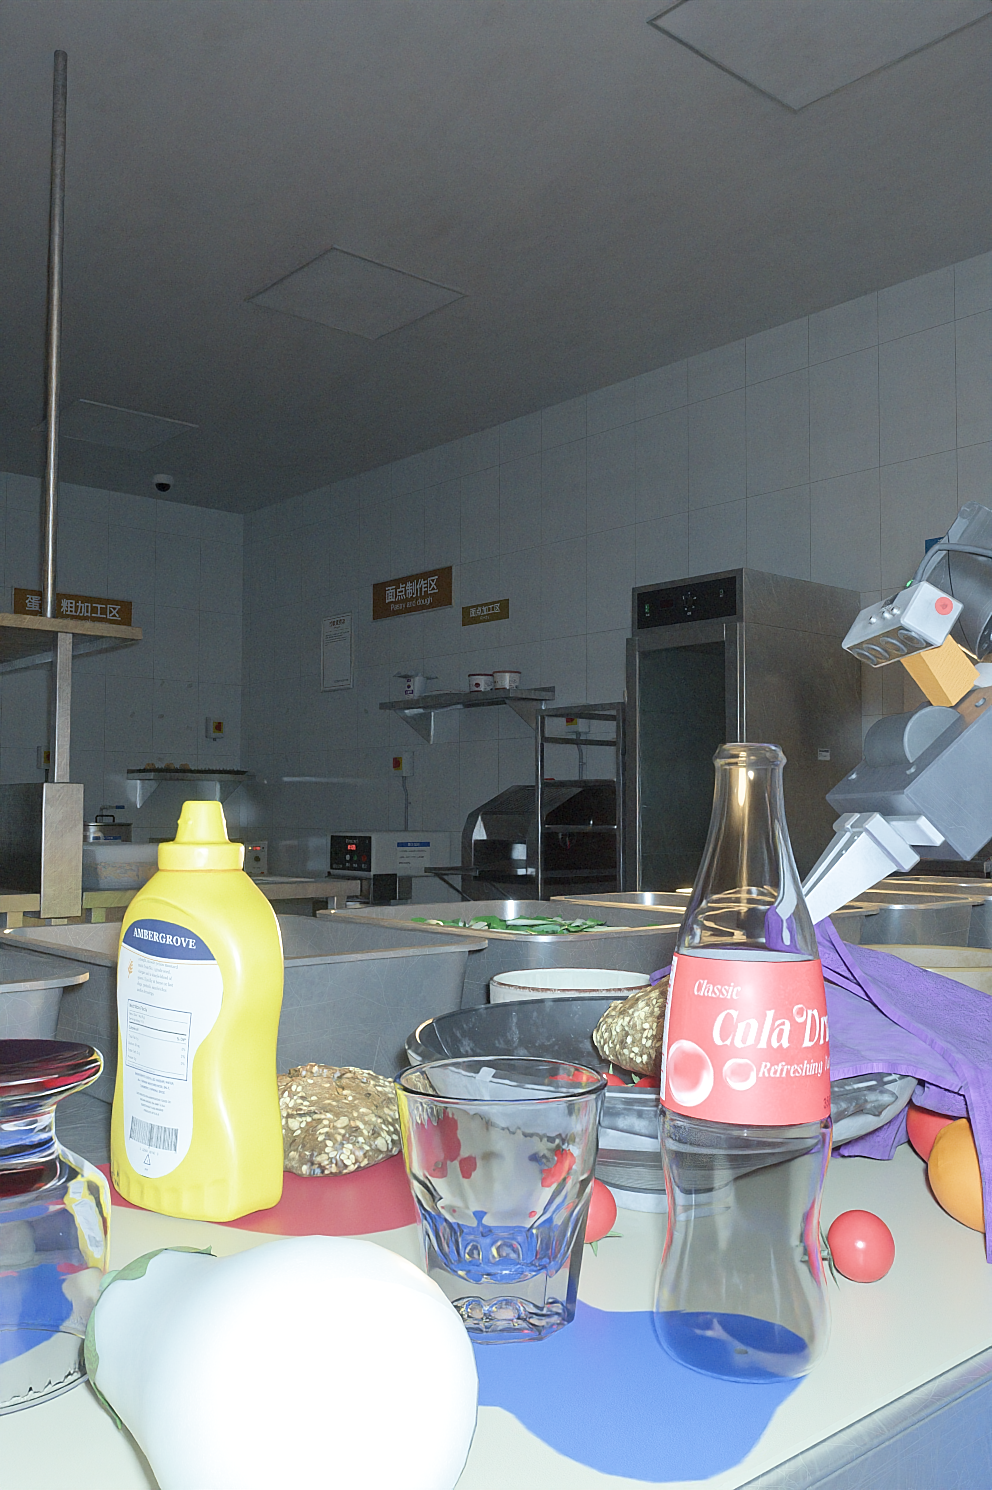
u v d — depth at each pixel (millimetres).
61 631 2979
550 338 5028
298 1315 283
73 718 7237
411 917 1210
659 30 3031
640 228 4082
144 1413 308
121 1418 356
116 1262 517
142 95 3334
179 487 7351
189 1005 574
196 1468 279
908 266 4358
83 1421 382
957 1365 431
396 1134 663
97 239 4173
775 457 4880
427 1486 280
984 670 661
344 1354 278
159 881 589
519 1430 377
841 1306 473
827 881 647
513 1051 698
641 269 4389
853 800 680
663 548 5303
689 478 5208
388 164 3684
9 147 3597
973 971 950
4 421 6120
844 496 4637
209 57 3165
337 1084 687
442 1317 299
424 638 6538
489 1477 351
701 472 5160
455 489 6386
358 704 6972
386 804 6739
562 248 4228
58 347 3104
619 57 3160
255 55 3156
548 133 3514
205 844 591
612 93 3318
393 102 3363
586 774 5602
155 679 7581
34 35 3078
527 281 4491
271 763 7654
